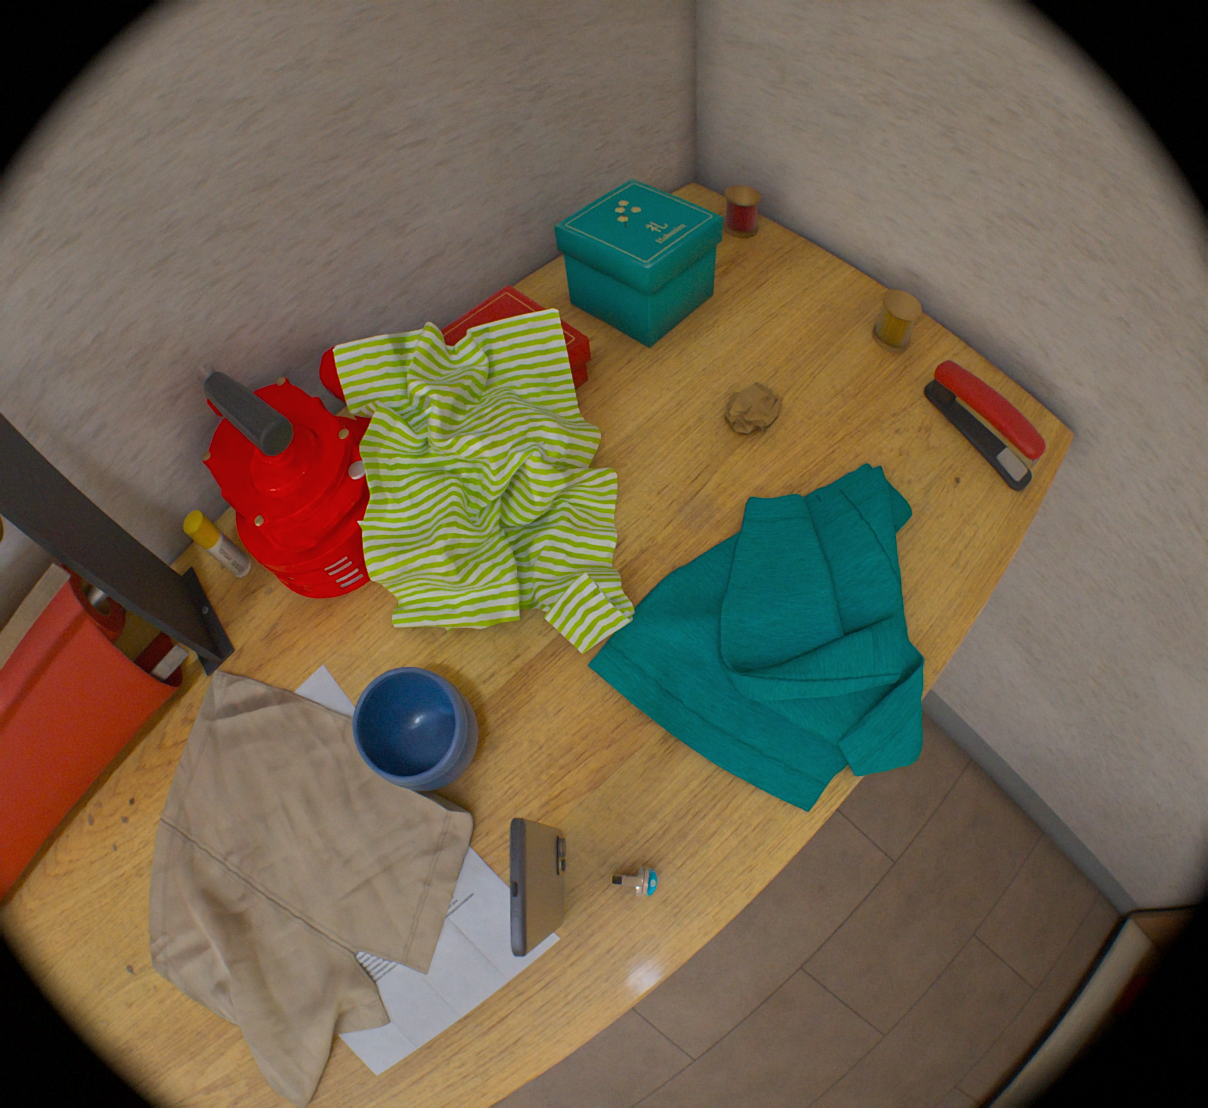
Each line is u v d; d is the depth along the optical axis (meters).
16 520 0.273
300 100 0.367
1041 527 0.704
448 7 0.381
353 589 0.542
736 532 0.541
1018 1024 0.894
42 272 0.291
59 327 0.333
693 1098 0.953
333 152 0.428
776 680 0.442
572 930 0.412
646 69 0.578
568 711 0.486
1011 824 1.137
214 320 0.457
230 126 0.340
